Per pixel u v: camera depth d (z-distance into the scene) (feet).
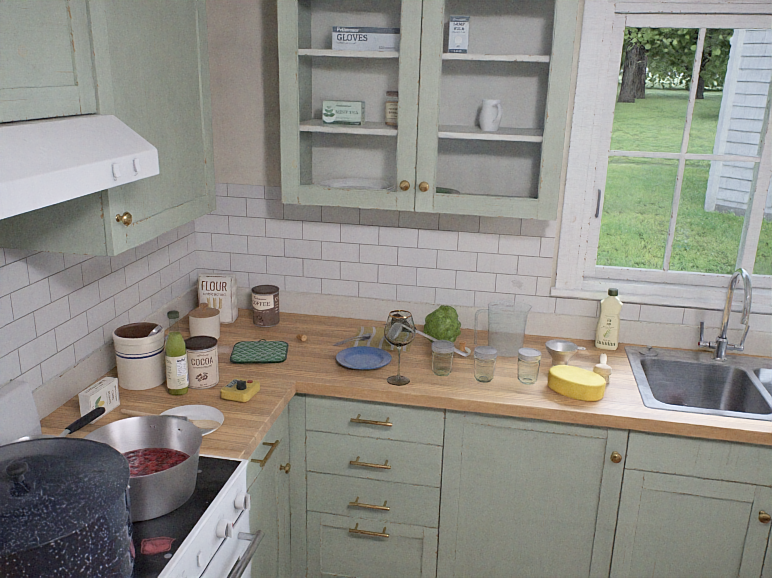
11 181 3.799
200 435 5.478
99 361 7.346
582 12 7.778
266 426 6.613
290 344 8.376
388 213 8.810
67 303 6.804
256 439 6.370
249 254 9.312
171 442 5.752
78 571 3.791
